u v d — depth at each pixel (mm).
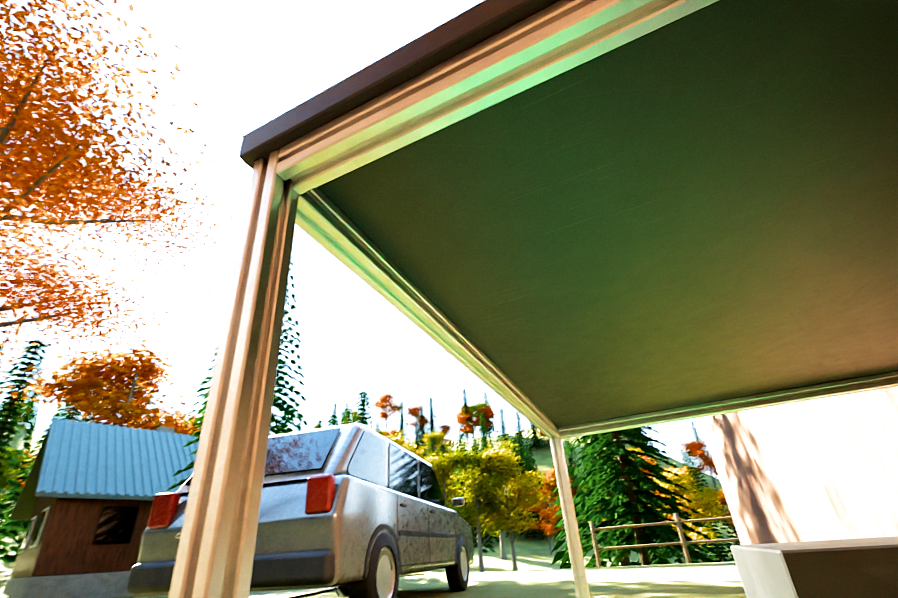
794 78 373
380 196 467
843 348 939
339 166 388
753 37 340
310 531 2906
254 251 355
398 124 354
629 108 389
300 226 454
